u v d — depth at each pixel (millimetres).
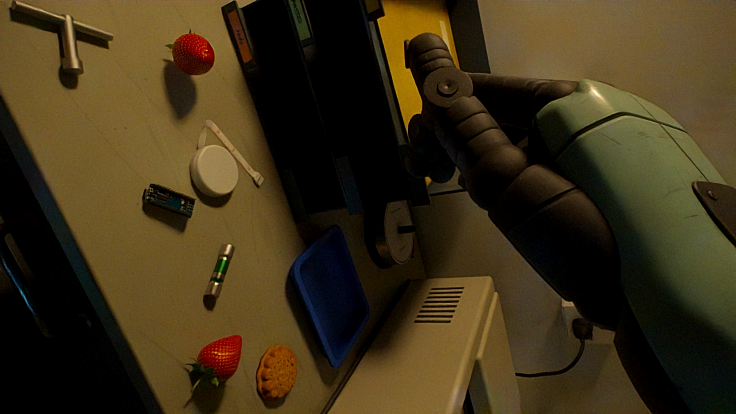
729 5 560
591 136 111
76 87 308
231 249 404
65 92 301
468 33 659
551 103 120
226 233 418
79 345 398
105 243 313
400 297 733
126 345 321
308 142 557
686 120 625
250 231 448
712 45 582
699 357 90
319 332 499
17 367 698
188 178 385
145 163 349
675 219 99
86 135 310
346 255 576
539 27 660
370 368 558
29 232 356
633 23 609
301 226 528
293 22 421
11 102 271
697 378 90
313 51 447
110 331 323
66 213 292
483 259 850
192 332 369
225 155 412
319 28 464
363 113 535
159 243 352
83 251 299
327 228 548
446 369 514
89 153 310
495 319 671
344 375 573
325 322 542
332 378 547
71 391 763
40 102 286
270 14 518
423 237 889
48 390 732
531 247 116
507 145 126
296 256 512
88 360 402
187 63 362
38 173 282
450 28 656
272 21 520
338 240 569
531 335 868
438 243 879
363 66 552
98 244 308
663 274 95
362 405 495
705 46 585
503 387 663
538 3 649
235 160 441
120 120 334
